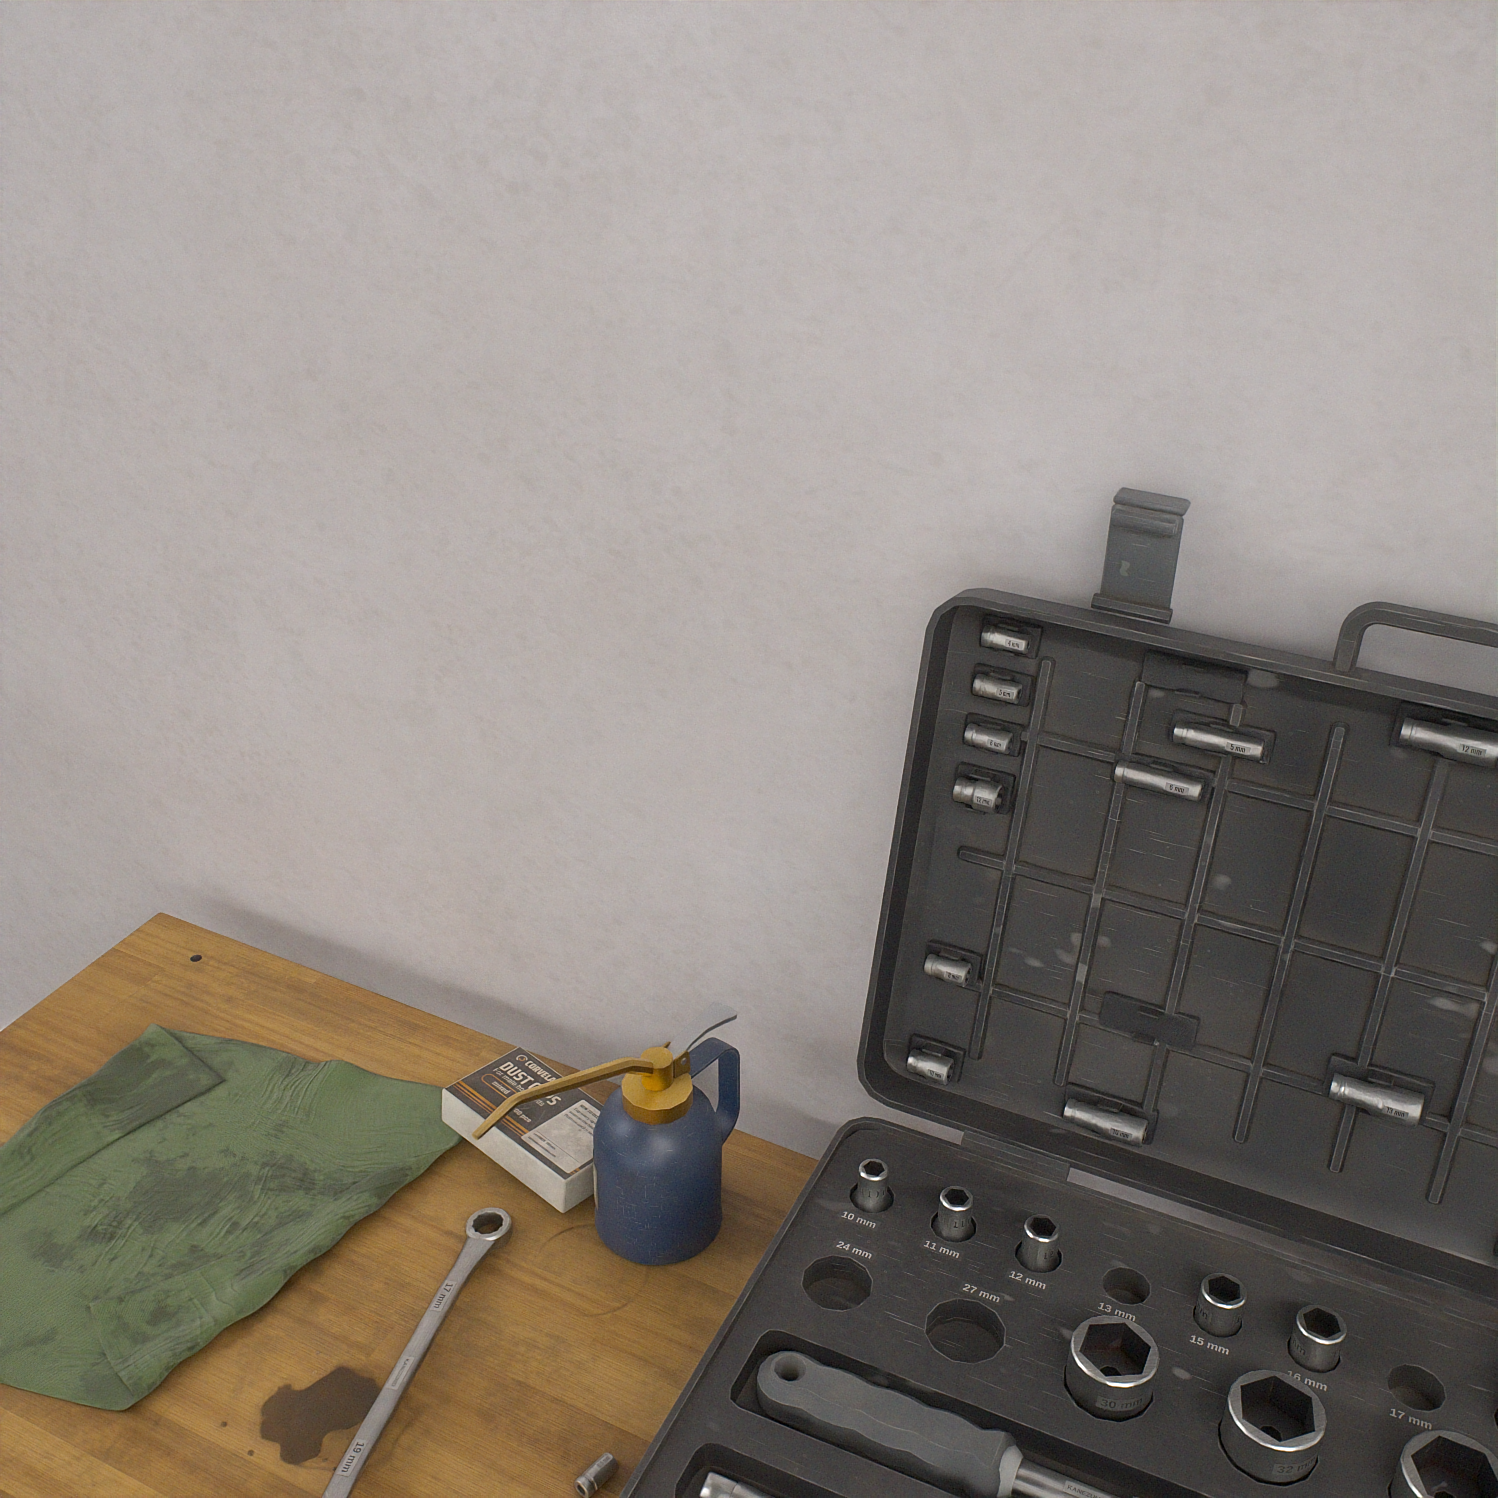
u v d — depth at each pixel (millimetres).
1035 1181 951
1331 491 844
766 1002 1185
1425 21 732
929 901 983
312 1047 1249
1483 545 823
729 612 1045
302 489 1160
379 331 1068
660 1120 1044
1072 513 912
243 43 1014
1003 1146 961
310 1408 990
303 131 1024
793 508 990
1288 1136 931
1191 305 833
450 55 955
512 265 1000
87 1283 1061
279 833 1343
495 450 1069
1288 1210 927
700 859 1151
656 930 1202
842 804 1074
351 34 978
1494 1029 873
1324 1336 858
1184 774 898
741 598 1036
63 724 1406
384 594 1171
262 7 996
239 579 1230
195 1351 1014
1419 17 733
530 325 1014
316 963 1400
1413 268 780
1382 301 792
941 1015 998
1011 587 949
